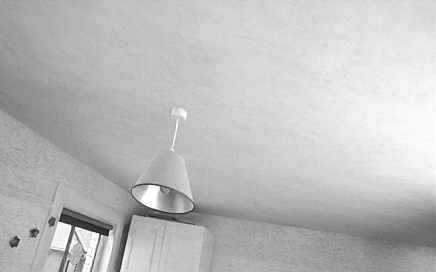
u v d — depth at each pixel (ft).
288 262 9.950
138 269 9.242
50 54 3.546
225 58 3.015
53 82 4.177
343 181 5.485
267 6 2.347
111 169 8.035
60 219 7.454
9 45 3.532
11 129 5.789
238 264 10.343
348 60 2.698
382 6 2.139
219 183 7.186
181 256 9.065
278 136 4.349
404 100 3.045
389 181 5.066
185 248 9.137
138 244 9.590
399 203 6.006
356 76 2.868
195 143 5.202
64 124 5.621
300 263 9.840
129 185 9.433
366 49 2.537
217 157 5.614
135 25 2.826
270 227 10.584
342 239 9.804
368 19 2.263
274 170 5.656
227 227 10.988
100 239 9.547
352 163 4.695
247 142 4.746
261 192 7.194
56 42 3.304
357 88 3.027
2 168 5.612
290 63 2.892
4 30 3.275
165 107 4.214
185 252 9.085
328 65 2.810
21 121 5.953
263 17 2.453
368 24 2.304
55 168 7.016
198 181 7.390
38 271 6.499
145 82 3.716
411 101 3.037
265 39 2.672
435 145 3.716
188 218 11.530
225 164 5.880
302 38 2.574
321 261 9.697
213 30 2.696
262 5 2.348
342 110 3.434
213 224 11.173
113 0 2.591
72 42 3.250
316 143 4.314
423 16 2.138
